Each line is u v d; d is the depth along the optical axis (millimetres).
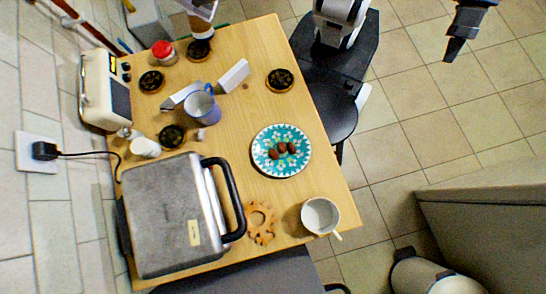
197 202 576
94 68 659
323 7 963
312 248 1329
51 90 610
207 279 667
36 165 492
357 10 930
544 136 1391
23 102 522
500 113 1440
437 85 1506
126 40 1153
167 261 549
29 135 498
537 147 1379
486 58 1528
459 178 1231
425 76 1524
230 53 796
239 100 755
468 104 1465
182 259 548
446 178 1372
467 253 1045
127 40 1164
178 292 618
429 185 1312
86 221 583
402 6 1655
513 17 1586
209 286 594
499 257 872
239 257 648
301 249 703
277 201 676
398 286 1161
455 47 595
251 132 728
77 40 781
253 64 781
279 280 494
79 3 860
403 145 1431
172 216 572
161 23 1240
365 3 910
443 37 1581
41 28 642
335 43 1275
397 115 1476
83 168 630
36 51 601
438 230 1209
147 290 711
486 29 1576
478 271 1009
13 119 487
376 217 1346
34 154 486
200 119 668
